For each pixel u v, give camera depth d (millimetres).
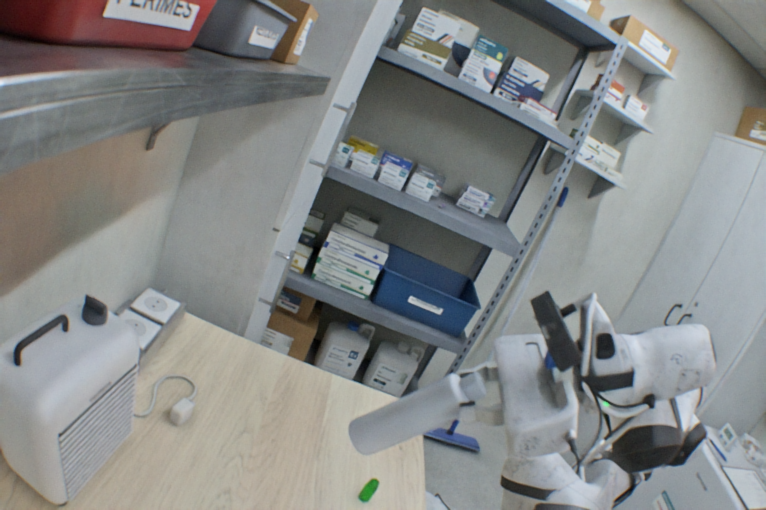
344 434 851
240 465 676
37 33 152
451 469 1967
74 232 555
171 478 586
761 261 1327
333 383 979
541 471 686
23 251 433
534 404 442
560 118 1867
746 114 1698
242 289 1018
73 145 150
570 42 1727
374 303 1846
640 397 447
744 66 1666
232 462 673
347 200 2041
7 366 359
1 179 344
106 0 173
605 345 440
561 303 2202
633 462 479
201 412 737
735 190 1578
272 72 402
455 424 2128
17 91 100
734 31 1471
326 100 862
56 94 123
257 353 957
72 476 422
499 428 2410
